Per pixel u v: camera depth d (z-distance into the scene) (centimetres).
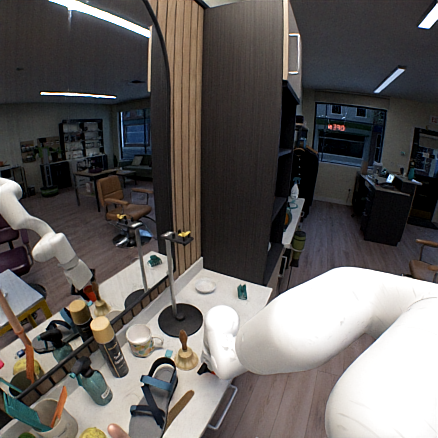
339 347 16.3
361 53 211.6
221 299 93.5
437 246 158.0
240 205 95.2
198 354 66.4
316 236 334.0
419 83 248.7
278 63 69.5
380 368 8.7
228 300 92.9
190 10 65.5
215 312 43.3
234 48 74.2
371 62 230.6
